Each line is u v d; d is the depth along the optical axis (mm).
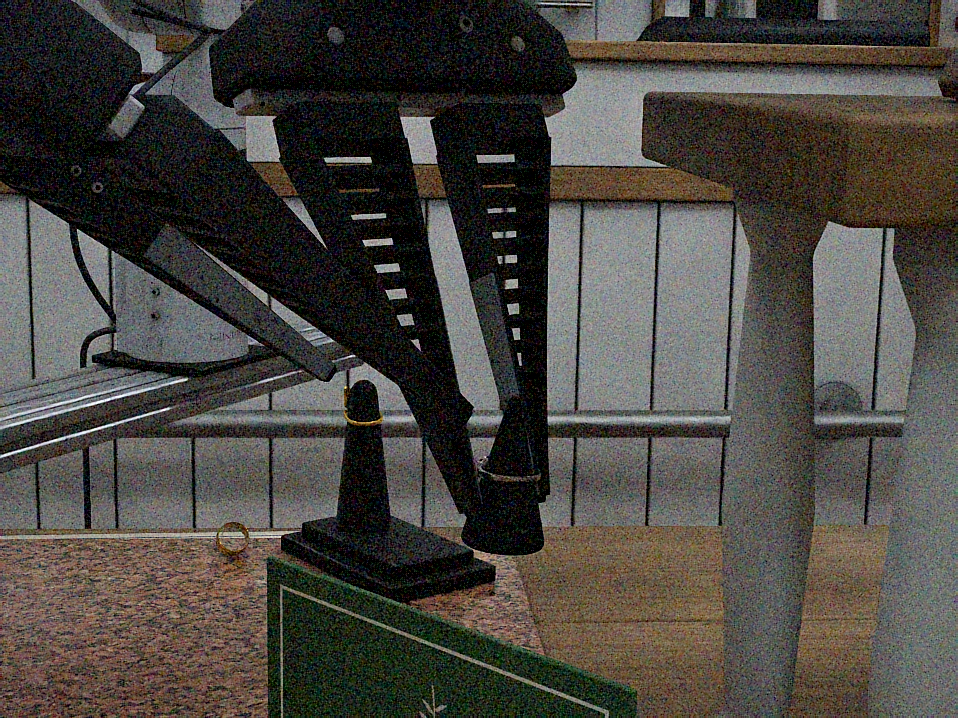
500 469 494
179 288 491
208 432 1819
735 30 2122
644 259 1915
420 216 498
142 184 357
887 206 342
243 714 624
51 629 713
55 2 343
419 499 1951
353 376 1915
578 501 1967
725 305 1934
